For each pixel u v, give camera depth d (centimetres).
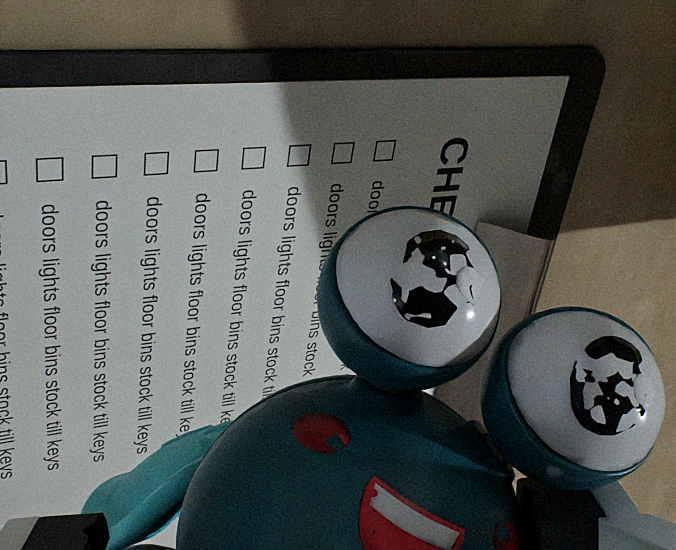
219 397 34.6
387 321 12.6
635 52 34.8
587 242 39.2
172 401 33.8
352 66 29.8
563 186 36.4
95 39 26.4
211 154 29.2
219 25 27.6
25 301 29.2
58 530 14.5
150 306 31.3
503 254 35.6
